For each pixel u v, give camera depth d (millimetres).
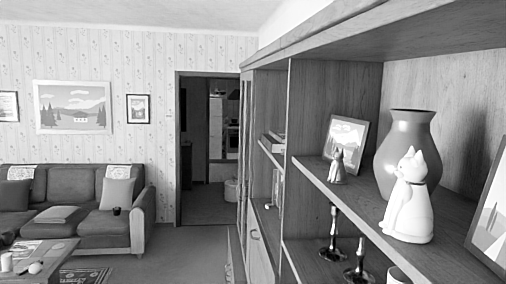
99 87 3953
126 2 2735
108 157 4111
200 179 6222
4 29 3732
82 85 3918
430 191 641
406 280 800
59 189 3845
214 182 6357
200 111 6015
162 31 3951
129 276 3236
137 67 3982
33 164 3916
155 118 4108
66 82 3890
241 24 3592
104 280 3160
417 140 633
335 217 1017
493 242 434
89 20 3632
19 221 3423
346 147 925
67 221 3447
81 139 4034
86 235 3375
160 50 3984
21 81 3842
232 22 3490
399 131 655
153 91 4052
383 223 546
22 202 3645
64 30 3813
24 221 3453
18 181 3722
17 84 3842
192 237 4088
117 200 3753
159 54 3990
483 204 469
